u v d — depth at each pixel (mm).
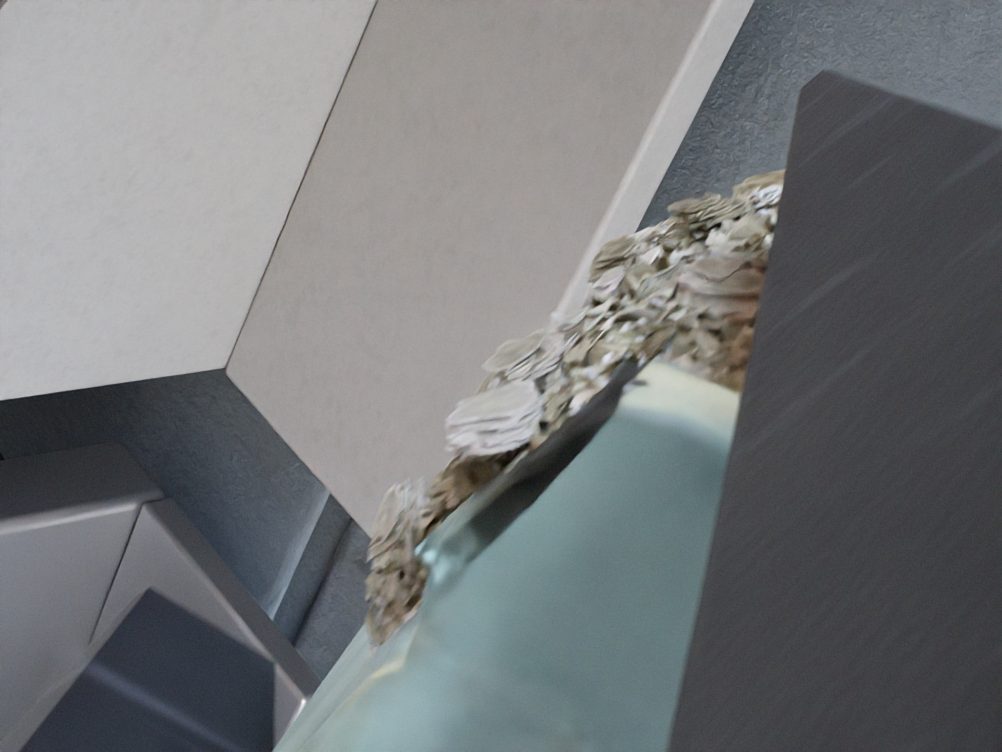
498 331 513
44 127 484
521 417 88
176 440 665
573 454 84
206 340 582
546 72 491
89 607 632
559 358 95
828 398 55
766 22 477
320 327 562
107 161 506
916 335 53
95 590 628
